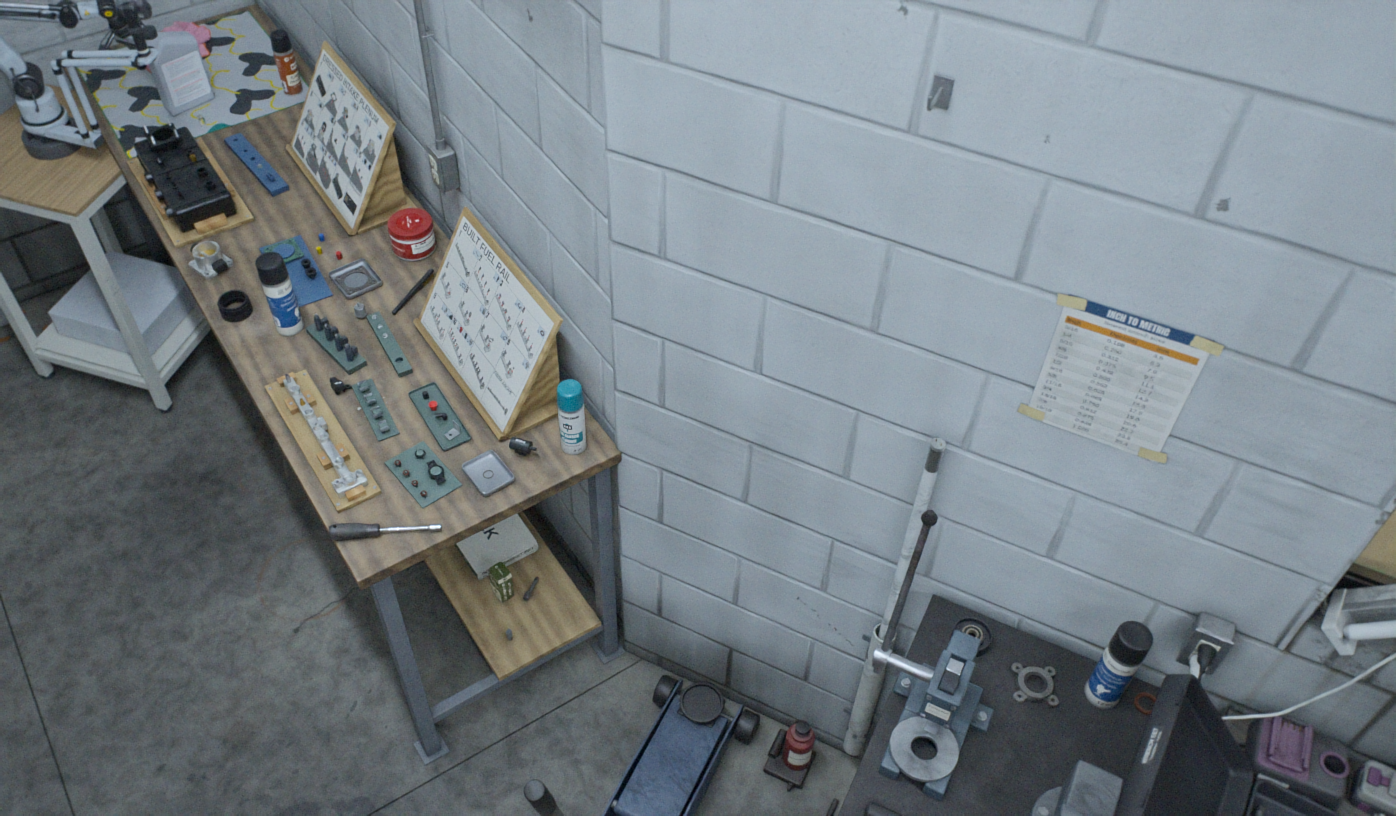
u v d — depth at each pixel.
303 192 3.241
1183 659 2.167
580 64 2.056
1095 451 1.991
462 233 2.756
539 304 2.556
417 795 3.033
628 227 2.149
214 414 3.876
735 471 2.499
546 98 2.242
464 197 2.932
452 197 3.013
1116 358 1.838
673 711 3.069
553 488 2.591
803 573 2.640
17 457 3.752
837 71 1.725
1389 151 1.440
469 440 2.662
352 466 2.599
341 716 3.176
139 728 3.149
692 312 2.224
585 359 2.664
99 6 3.211
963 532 2.290
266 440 3.805
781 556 2.635
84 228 3.297
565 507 3.320
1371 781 2.096
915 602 2.517
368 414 2.709
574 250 2.446
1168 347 1.779
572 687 3.237
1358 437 1.733
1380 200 1.485
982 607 2.422
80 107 3.572
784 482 2.446
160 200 3.132
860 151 1.800
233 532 3.568
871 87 1.716
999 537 2.250
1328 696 2.127
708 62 1.820
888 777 2.171
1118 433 1.939
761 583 2.746
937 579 2.427
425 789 3.044
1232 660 2.180
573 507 3.247
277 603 3.406
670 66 1.862
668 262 2.167
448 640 3.330
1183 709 2.064
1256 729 2.176
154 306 3.846
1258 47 1.429
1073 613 2.301
